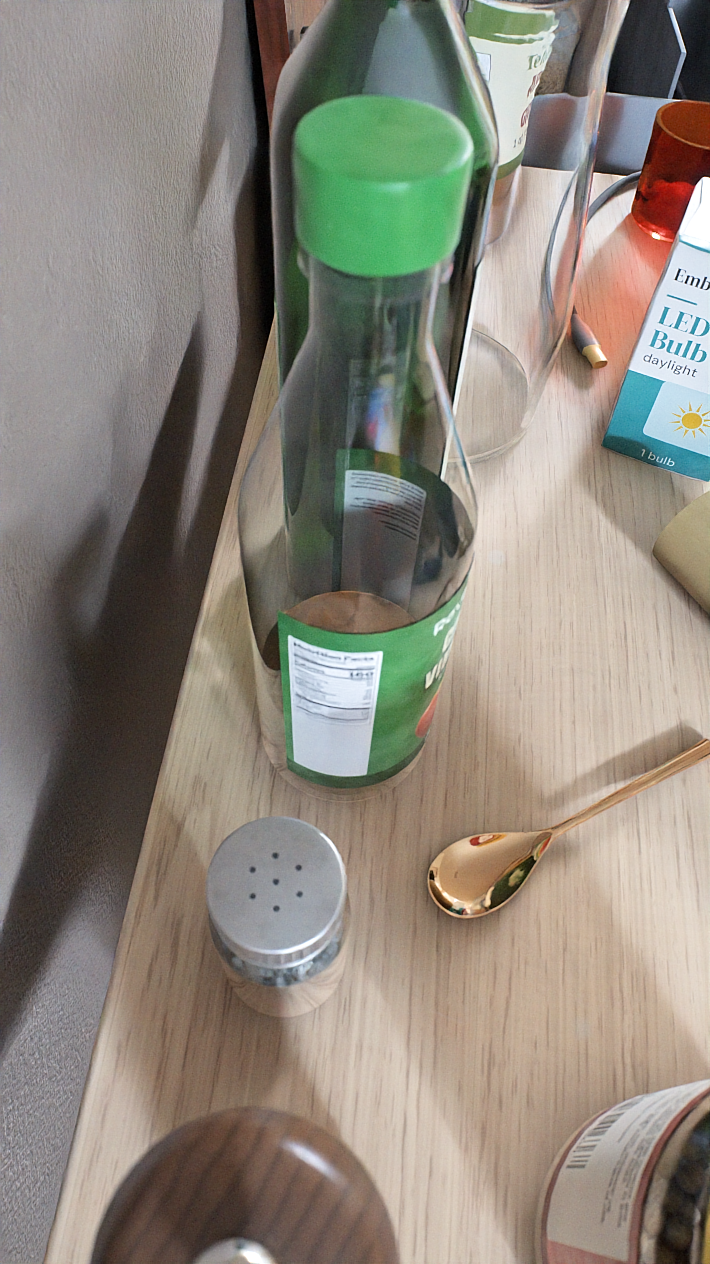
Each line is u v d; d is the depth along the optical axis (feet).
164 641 1.946
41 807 1.292
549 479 1.395
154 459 1.693
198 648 1.203
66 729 1.366
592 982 0.979
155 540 1.771
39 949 1.345
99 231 1.250
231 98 1.948
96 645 1.470
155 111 1.428
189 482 2.009
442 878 1.028
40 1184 1.455
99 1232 0.412
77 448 1.274
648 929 1.013
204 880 1.029
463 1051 0.936
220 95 1.845
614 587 1.283
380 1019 0.951
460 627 1.235
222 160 1.941
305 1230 0.397
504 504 1.363
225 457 2.400
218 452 2.297
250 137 2.209
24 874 1.251
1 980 1.201
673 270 1.146
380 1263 0.397
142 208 1.429
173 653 2.047
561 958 0.992
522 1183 0.868
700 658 1.220
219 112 1.856
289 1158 0.415
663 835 1.077
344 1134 0.888
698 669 1.210
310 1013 0.952
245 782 1.098
